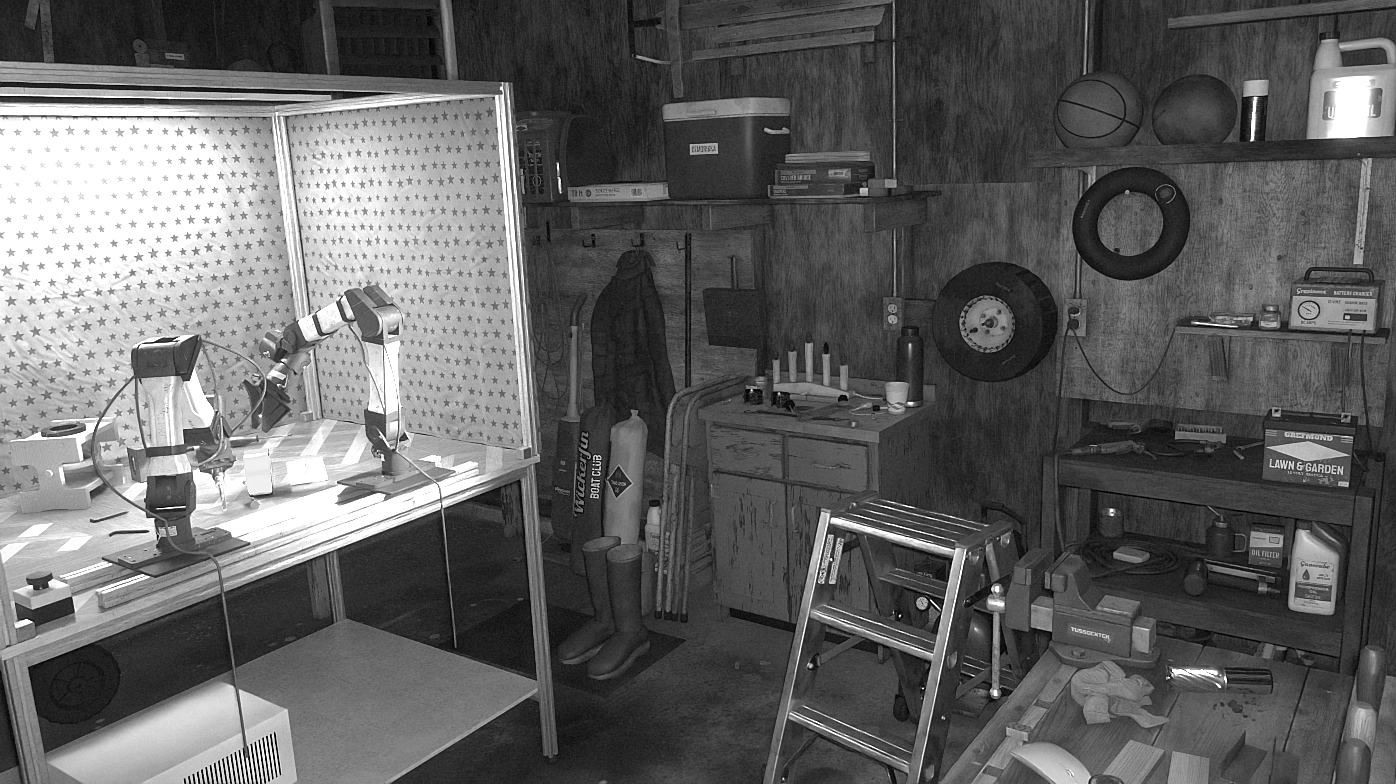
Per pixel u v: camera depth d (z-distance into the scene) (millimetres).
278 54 4369
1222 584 2822
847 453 3346
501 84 2588
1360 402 2881
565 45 4242
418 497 2490
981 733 1461
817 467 3421
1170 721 1470
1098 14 3116
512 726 3190
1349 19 2810
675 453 3759
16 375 2633
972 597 2420
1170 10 3051
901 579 2818
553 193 4009
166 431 2073
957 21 3314
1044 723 1479
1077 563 1689
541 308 4485
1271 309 2844
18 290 2618
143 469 2705
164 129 2883
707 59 3828
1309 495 2570
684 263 4100
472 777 2934
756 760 2956
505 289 2776
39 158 2633
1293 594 2684
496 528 4930
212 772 2361
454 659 3140
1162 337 3144
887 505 2729
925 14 3369
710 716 3198
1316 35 2859
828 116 3635
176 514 2073
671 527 3770
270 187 3160
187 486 2091
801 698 2669
